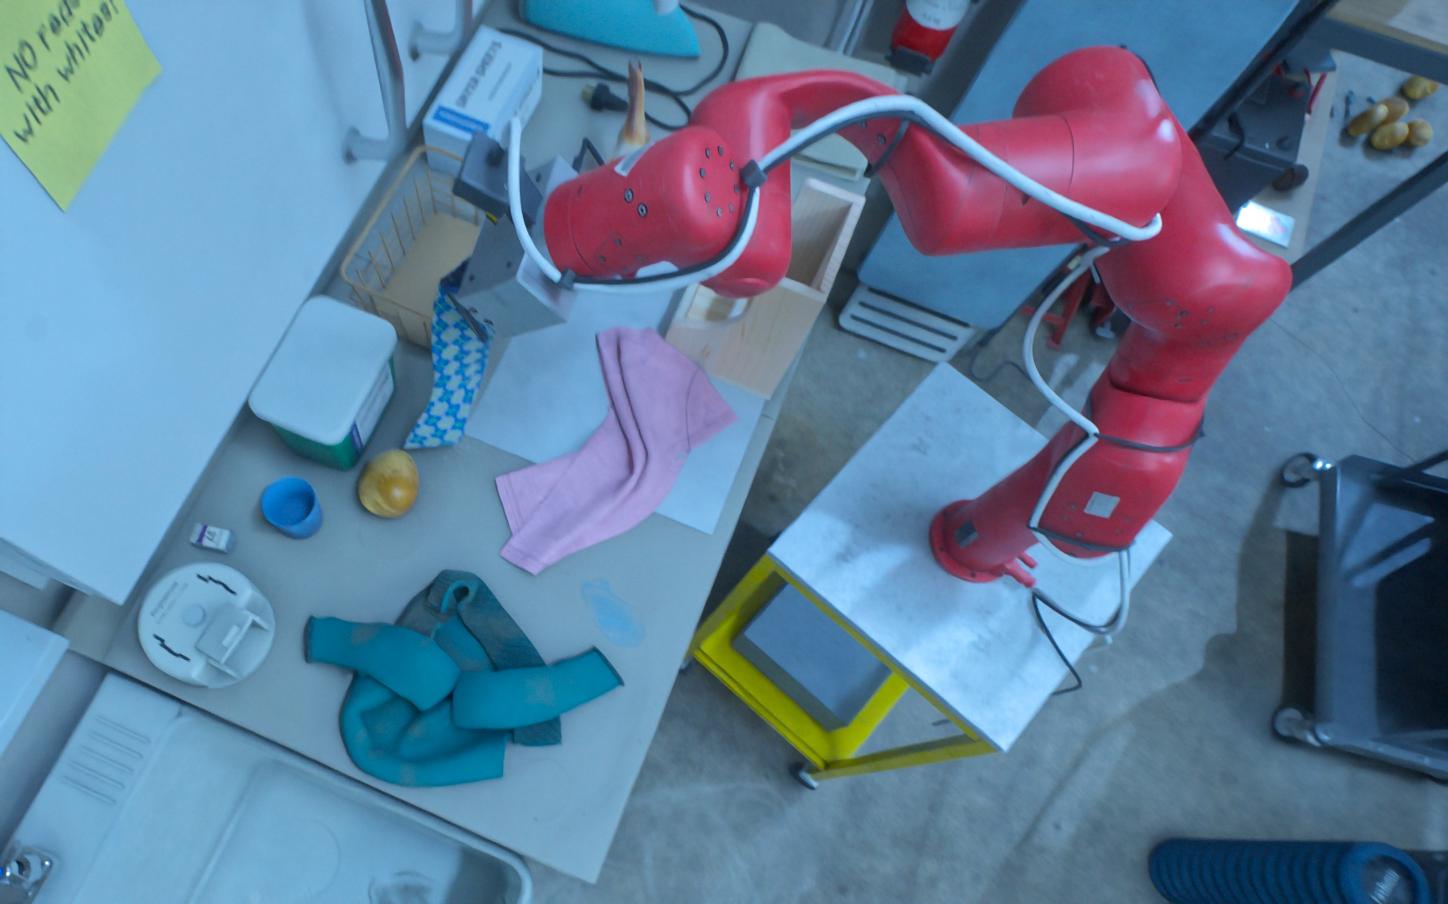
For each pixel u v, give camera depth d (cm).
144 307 37.5
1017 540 99.3
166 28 32.3
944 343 200.5
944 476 114.8
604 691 91.8
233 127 38.3
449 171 112.5
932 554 111.6
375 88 48.8
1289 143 150.3
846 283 206.6
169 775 100.1
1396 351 215.3
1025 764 183.7
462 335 83.1
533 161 114.0
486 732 91.3
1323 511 187.7
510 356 105.3
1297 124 152.9
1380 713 175.9
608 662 91.8
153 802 99.0
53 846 92.8
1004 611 109.6
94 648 91.1
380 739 91.0
